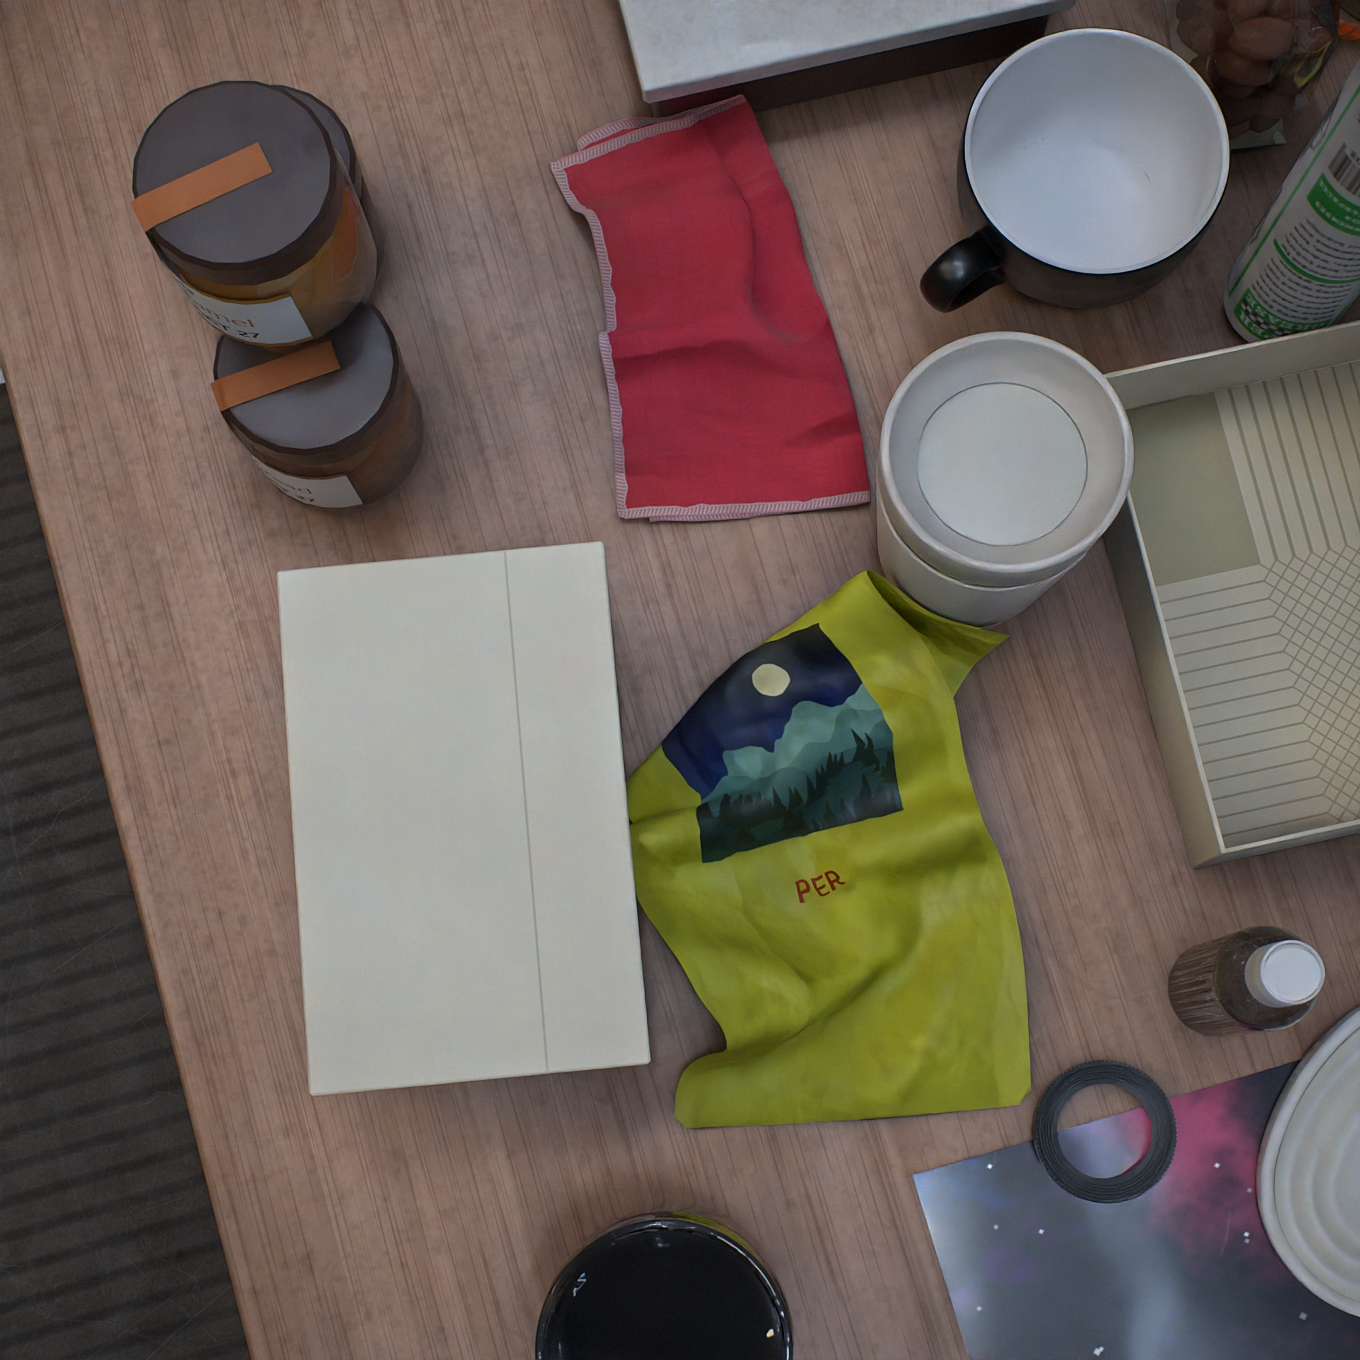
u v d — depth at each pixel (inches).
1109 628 37.19
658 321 37.78
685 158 38.52
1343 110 30.30
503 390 37.99
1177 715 35.07
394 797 33.28
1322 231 32.72
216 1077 35.92
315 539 37.53
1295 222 33.23
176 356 38.13
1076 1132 35.67
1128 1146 35.62
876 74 38.45
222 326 33.36
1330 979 36.12
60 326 38.24
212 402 37.98
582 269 38.38
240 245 30.84
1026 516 32.24
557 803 33.25
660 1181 35.59
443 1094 35.86
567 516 37.58
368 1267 35.37
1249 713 36.77
